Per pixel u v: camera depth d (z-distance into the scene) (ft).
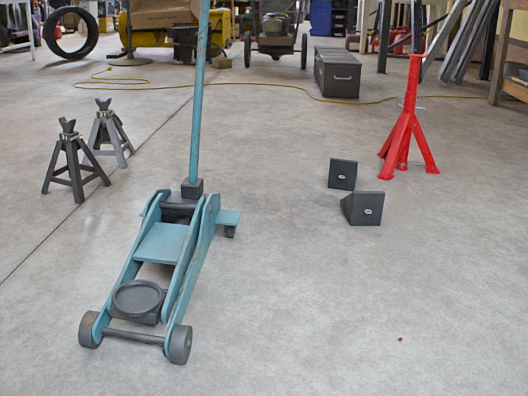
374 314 3.175
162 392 2.492
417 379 2.566
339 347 2.863
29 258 3.778
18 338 2.842
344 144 6.840
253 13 11.432
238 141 6.919
